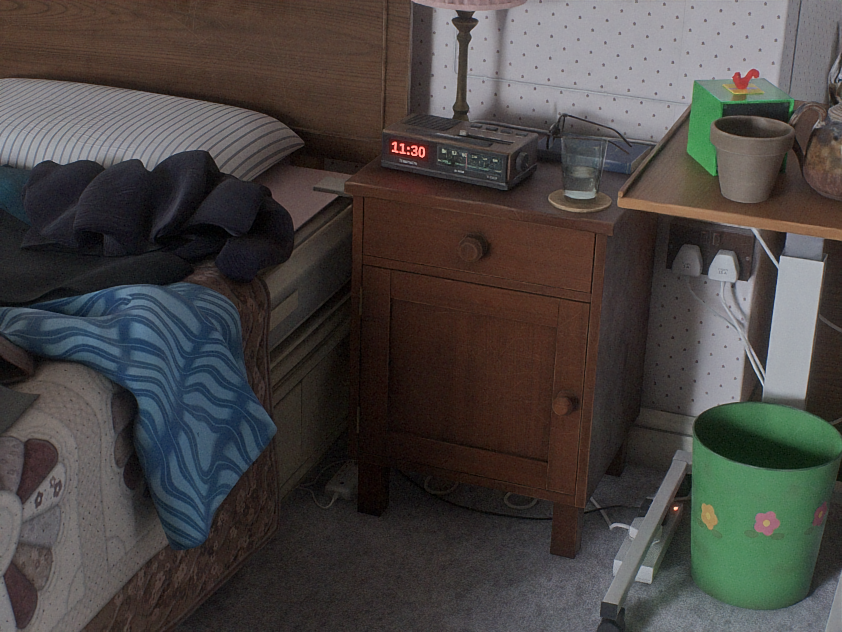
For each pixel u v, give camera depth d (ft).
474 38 10.099
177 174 8.894
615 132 10.008
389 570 9.472
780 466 9.616
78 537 7.348
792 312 9.590
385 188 9.114
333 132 10.310
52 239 8.625
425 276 9.268
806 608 9.275
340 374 10.215
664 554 9.691
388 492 10.068
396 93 10.078
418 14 10.166
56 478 7.043
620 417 9.974
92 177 8.939
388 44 9.983
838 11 11.783
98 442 7.374
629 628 9.037
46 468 6.969
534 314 9.124
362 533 9.822
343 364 10.234
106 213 8.604
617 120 9.977
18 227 9.024
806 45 10.451
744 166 7.682
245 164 9.644
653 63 9.781
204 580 8.582
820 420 9.385
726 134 7.646
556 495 9.480
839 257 10.021
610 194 9.139
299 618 9.014
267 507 9.055
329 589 9.277
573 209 8.864
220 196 8.783
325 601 9.169
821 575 9.586
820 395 10.372
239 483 8.751
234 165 9.534
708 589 9.331
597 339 9.044
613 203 9.011
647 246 9.870
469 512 10.082
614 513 10.131
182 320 7.950
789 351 9.680
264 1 10.158
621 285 9.360
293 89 10.302
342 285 10.140
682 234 9.981
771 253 9.877
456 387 9.481
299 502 10.120
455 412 9.542
